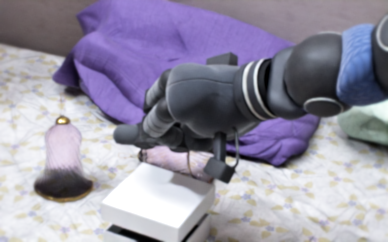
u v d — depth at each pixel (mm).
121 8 1357
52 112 1312
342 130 1309
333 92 879
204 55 1339
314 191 1182
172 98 957
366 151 1266
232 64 994
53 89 1365
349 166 1232
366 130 1248
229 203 1149
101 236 1082
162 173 1076
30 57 1447
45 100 1337
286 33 1375
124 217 1018
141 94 1280
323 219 1134
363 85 858
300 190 1180
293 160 1238
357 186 1193
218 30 1346
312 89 881
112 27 1355
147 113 1045
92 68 1296
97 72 1298
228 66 970
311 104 889
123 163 1210
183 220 1002
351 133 1273
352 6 1325
